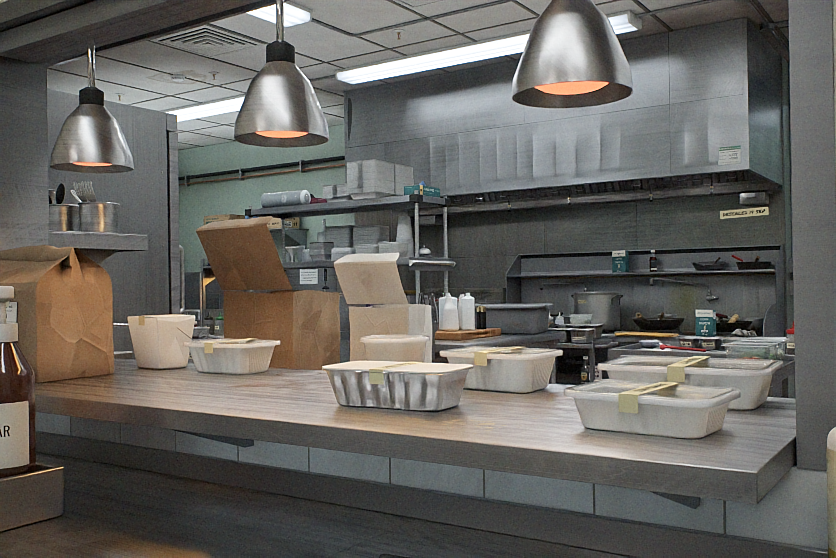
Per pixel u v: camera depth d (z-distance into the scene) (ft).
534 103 3.772
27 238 6.039
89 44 5.447
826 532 2.791
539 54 3.398
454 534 3.438
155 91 23.763
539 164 20.633
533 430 3.056
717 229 21.928
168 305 8.858
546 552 3.190
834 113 2.772
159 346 5.512
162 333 5.518
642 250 22.837
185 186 33.708
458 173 21.955
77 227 7.011
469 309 14.919
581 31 3.364
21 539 3.464
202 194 33.142
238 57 20.394
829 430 2.779
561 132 20.306
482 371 4.190
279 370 5.399
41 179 6.138
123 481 4.481
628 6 17.069
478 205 25.304
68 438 5.133
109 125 5.367
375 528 3.541
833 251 2.769
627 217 23.302
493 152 21.365
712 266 21.030
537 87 3.591
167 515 3.795
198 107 25.386
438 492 3.618
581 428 3.082
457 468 3.608
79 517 3.785
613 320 21.713
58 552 3.284
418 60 20.273
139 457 4.747
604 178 19.699
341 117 27.793
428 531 3.486
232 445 4.391
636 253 23.073
